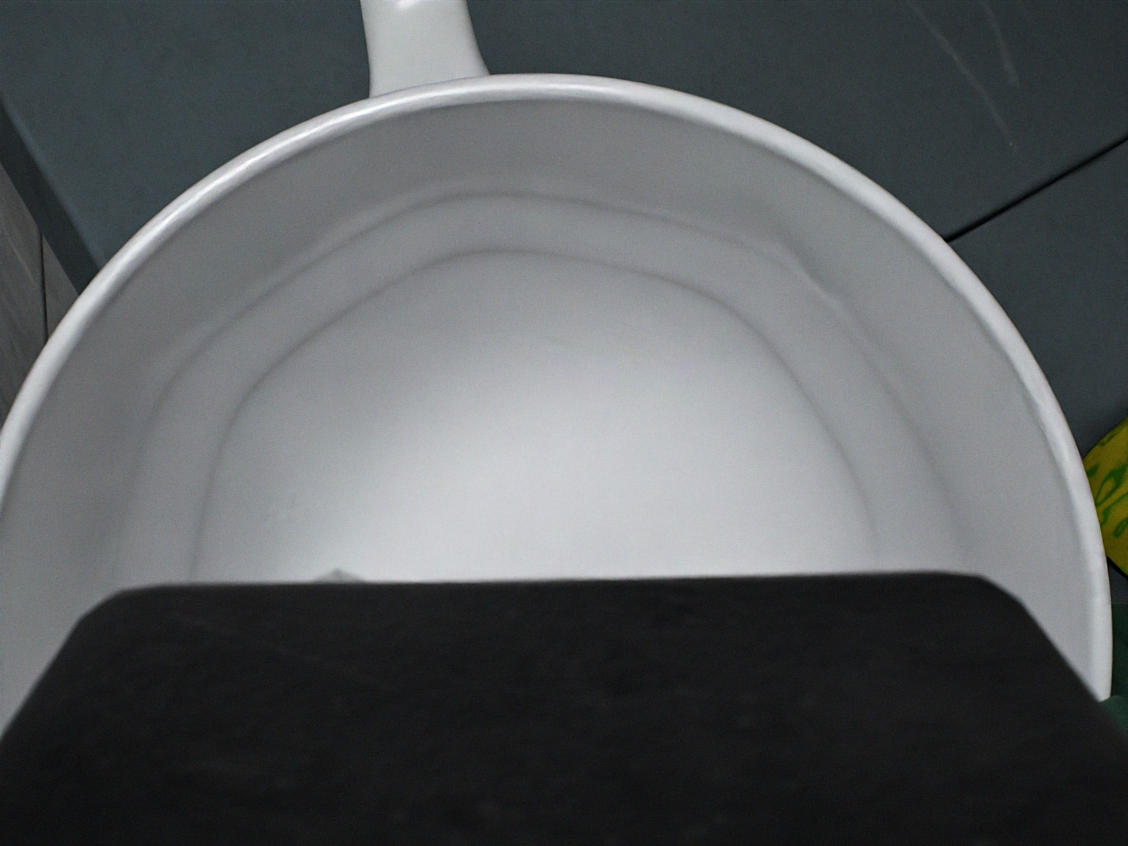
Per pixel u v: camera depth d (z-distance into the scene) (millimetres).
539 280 179
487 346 189
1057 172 548
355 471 191
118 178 469
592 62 521
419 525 194
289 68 496
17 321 732
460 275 177
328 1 508
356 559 193
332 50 502
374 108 127
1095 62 571
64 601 136
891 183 529
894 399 146
